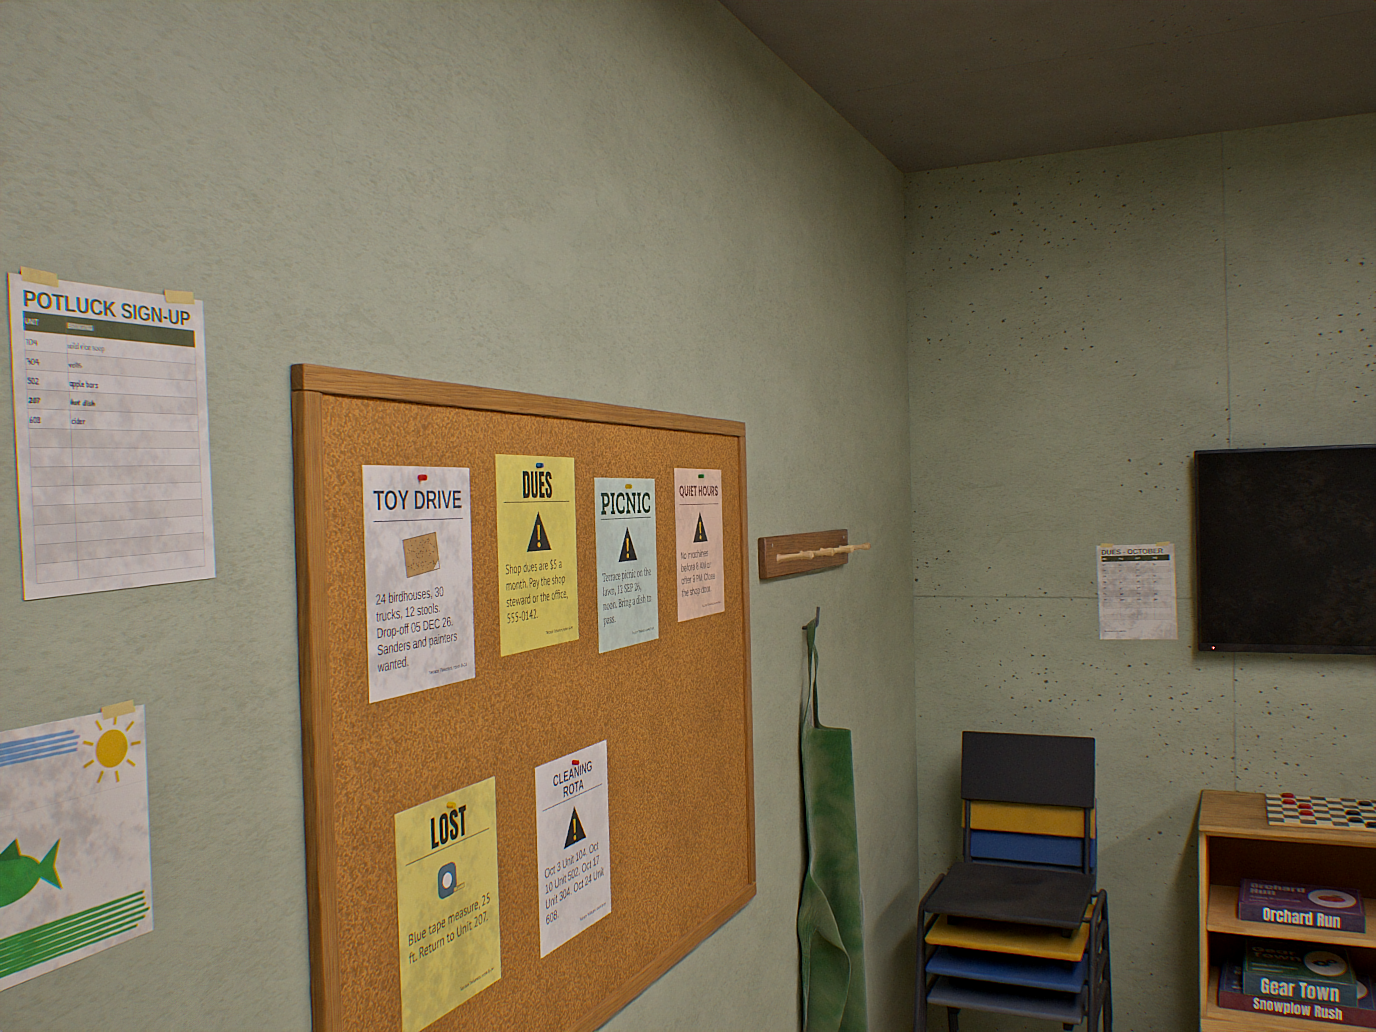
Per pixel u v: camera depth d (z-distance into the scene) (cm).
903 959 364.3
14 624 101.2
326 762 133.1
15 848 100.6
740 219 253.6
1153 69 289.3
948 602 377.1
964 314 373.1
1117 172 353.2
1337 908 307.2
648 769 207.2
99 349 109.3
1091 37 268.3
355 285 142.0
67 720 105.6
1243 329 339.8
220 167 123.1
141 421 113.5
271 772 128.2
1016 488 367.6
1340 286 329.1
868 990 329.9
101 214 109.8
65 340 106.0
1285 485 329.4
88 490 108.0
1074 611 361.1
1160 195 348.3
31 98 103.2
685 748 221.0
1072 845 345.2
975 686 374.1
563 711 181.6
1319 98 312.2
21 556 101.8
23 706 101.8
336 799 135.7
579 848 185.0
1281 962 317.6
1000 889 326.6
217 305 122.5
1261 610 332.6
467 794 158.5
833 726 305.0
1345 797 331.2
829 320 307.9
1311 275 332.1
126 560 111.6
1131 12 254.3
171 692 116.3
